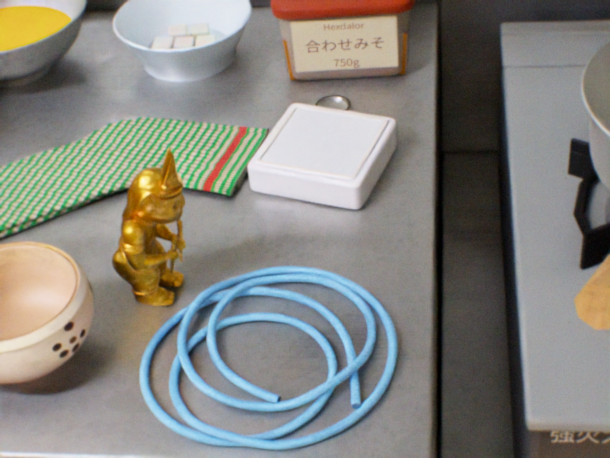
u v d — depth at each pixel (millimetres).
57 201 864
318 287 781
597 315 543
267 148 863
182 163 889
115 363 742
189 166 885
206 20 1045
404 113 928
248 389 709
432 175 864
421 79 964
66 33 967
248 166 853
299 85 972
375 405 697
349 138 866
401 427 683
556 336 720
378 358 726
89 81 1005
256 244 820
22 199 870
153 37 1037
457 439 891
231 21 1027
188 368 722
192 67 976
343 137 867
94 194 867
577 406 676
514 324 841
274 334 750
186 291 789
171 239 747
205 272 802
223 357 738
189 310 759
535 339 720
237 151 895
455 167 1152
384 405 697
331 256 804
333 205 843
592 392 683
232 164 882
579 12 1052
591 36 982
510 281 894
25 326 757
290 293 770
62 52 983
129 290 794
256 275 788
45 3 1051
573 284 754
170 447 686
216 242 825
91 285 801
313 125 883
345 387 710
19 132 953
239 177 871
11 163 907
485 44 1083
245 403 699
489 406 914
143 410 710
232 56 1008
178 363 730
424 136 902
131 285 768
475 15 1064
